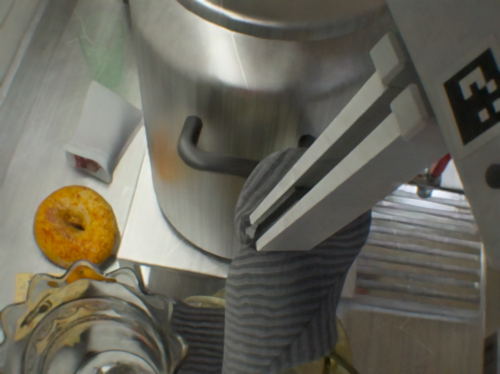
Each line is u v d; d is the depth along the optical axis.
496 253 0.145
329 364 0.481
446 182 0.745
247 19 0.333
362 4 0.340
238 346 0.301
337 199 0.225
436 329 0.658
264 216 0.256
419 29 0.171
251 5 0.333
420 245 0.686
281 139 0.398
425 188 0.579
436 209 0.709
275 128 0.387
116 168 0.731
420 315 0.665
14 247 0.677
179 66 0.369
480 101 0.151
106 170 0.704
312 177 0.237
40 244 0.660
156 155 0.500
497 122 0.146
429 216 0.704
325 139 0.221
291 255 0.270
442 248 0.686
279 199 0.248
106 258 0.659
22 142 0.741
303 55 0.352
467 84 0.155
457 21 0.158
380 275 0.667
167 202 0.548
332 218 0.241
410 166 0.211
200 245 0.565
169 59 0.371
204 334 0.454
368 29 0.360
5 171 0.714
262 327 0.285
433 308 0.652
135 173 0.729
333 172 0.216
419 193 0.594
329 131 0.219
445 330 0.657
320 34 0.339
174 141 0.445
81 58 0.805
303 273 0.277
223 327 0.455
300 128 0.389
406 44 0.175
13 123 0.714
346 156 0.228
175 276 0.660
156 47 0.375
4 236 0.682
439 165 0.544
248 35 0.342
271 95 0.362
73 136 0.711
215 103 0.378
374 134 0.198
